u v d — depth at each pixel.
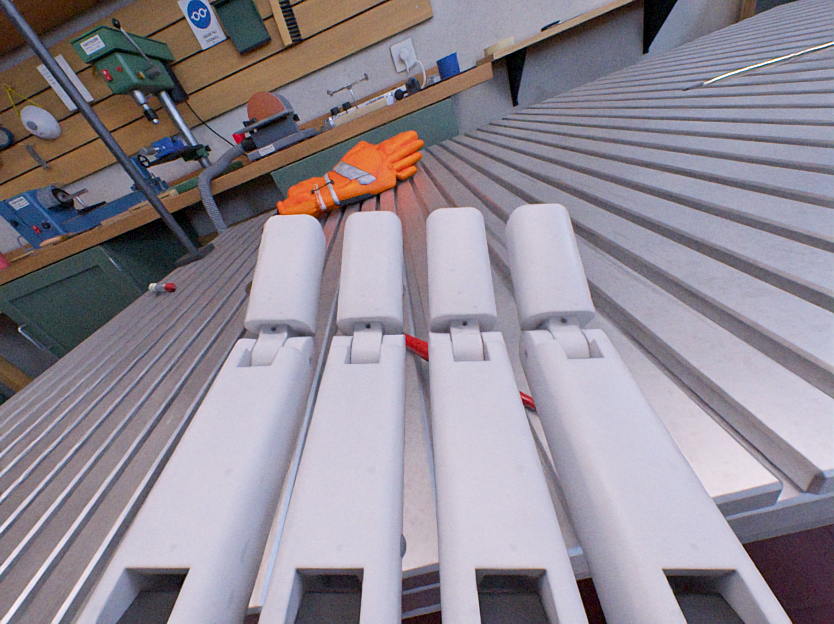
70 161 1.383
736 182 0.222
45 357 1.928
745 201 0.198
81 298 1.202
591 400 0.052
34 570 0.157
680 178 0.249
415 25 1.219
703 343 0.132
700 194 0.221
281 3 1.126
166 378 0.276
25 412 0.324
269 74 1.260
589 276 0.191
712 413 0.121
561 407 0.053
